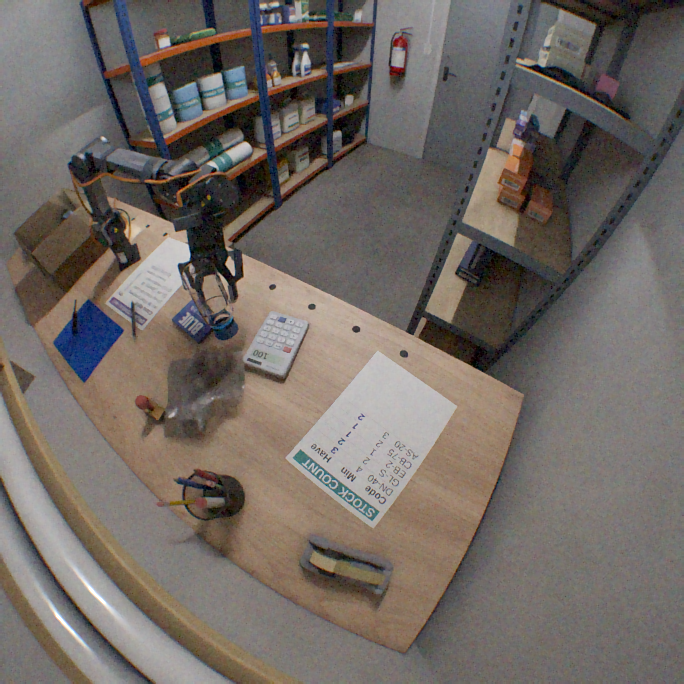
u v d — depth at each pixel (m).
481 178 0.877
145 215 0.906
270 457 0.521
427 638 0.373
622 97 0.454
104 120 0.997
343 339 0.650
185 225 0.439
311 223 2.168
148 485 0.475
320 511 0.473
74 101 0.784
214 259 0.532
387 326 0.669
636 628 0.087
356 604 0.385
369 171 2.607
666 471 0.169
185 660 0.068
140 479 0.480
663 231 0.287
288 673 0.186
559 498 0.338
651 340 0.277
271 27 1.115
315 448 0.531
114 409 0.550
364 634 0.353
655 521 0.150
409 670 0.271
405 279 1.892
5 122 0.533
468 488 0.489
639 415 0.253
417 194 2.420
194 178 0.446
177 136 1.157
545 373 0.614
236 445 0.530
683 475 0.143
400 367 0.617
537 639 0.183
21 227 0.653
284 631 0.277
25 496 0.089
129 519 0.316
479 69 1.729
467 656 0.253
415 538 0.446
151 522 0.359
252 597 0.332
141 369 0.603
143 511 0.373
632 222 0.395
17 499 0.085
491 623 0.275
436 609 0.431
